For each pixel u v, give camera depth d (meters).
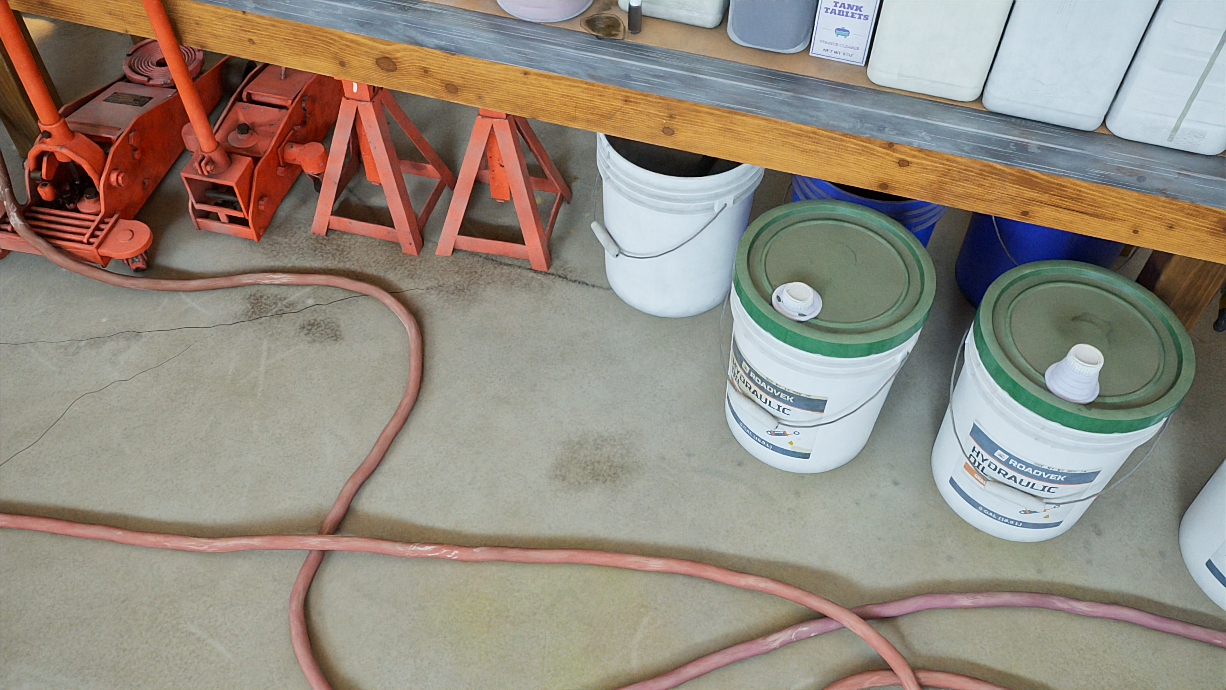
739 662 1.584
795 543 1.717
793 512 1.755
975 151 1.525
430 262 2.100
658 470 1.800
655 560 1.664
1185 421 1.900
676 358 1.960
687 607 1.639
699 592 1.656
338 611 1.618
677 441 1.840
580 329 1.999
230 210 2.060
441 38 1.649
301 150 2.115
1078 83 1.448
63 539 1.683
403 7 1.655
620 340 1.984
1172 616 1.653
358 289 2.027
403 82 1.746
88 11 1.830
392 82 1.752
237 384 1.892
